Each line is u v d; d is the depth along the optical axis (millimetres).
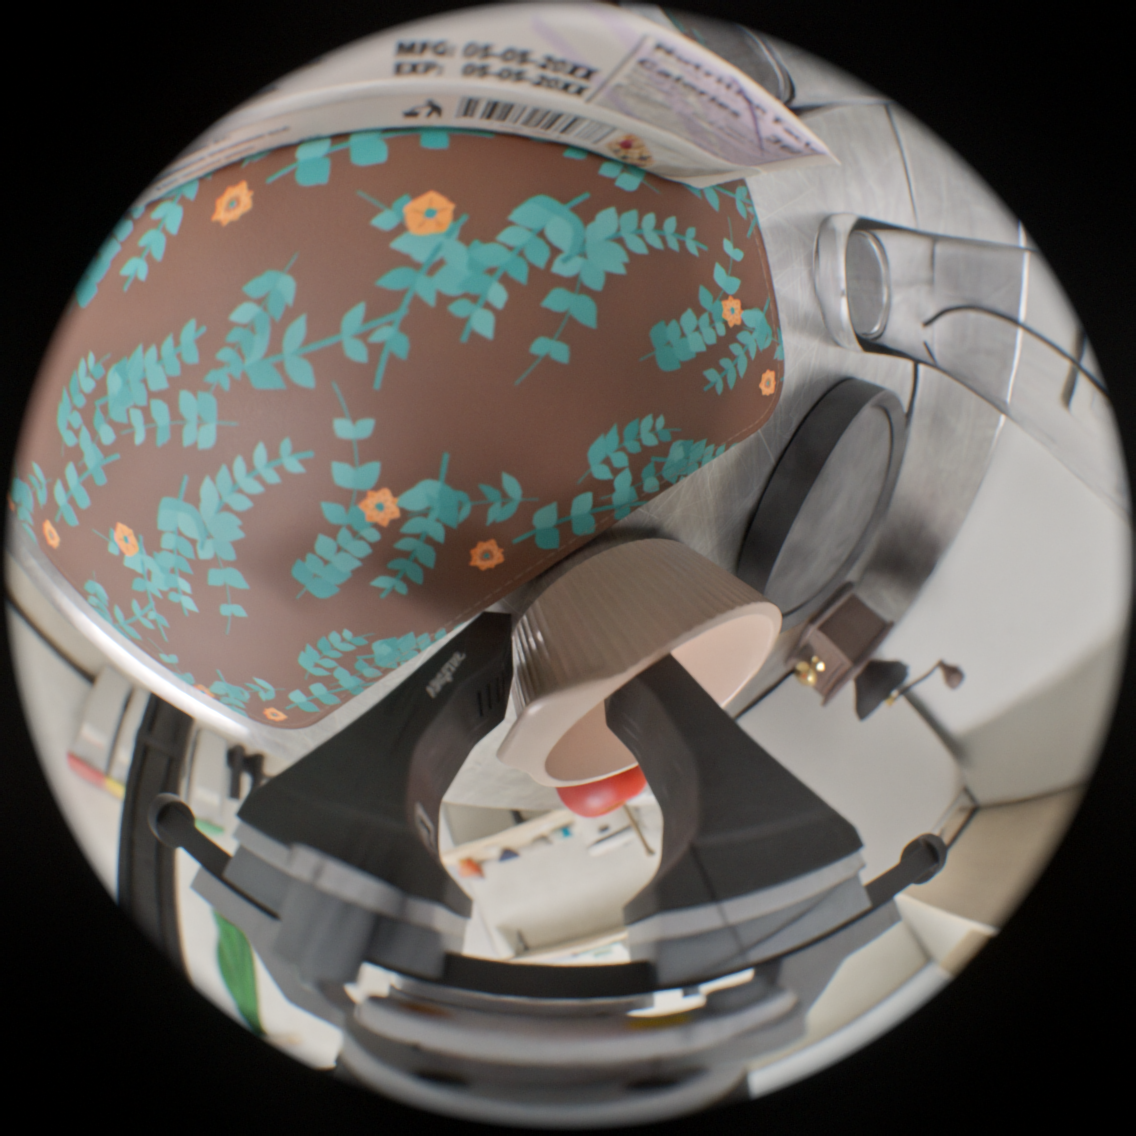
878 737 314
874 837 226
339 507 68
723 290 70
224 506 52
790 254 69
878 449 143
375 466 67
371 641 94
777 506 131
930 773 229
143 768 91
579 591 100
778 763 51
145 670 54
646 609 85
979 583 174
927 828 181
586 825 983
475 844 992
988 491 135
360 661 97
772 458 128
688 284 67
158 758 112
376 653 98
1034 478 79
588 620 91
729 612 80
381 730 55
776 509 131
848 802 283
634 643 78
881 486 177
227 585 61
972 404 112
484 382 67
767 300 76
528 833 1069
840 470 132
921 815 200
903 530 255
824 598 224
